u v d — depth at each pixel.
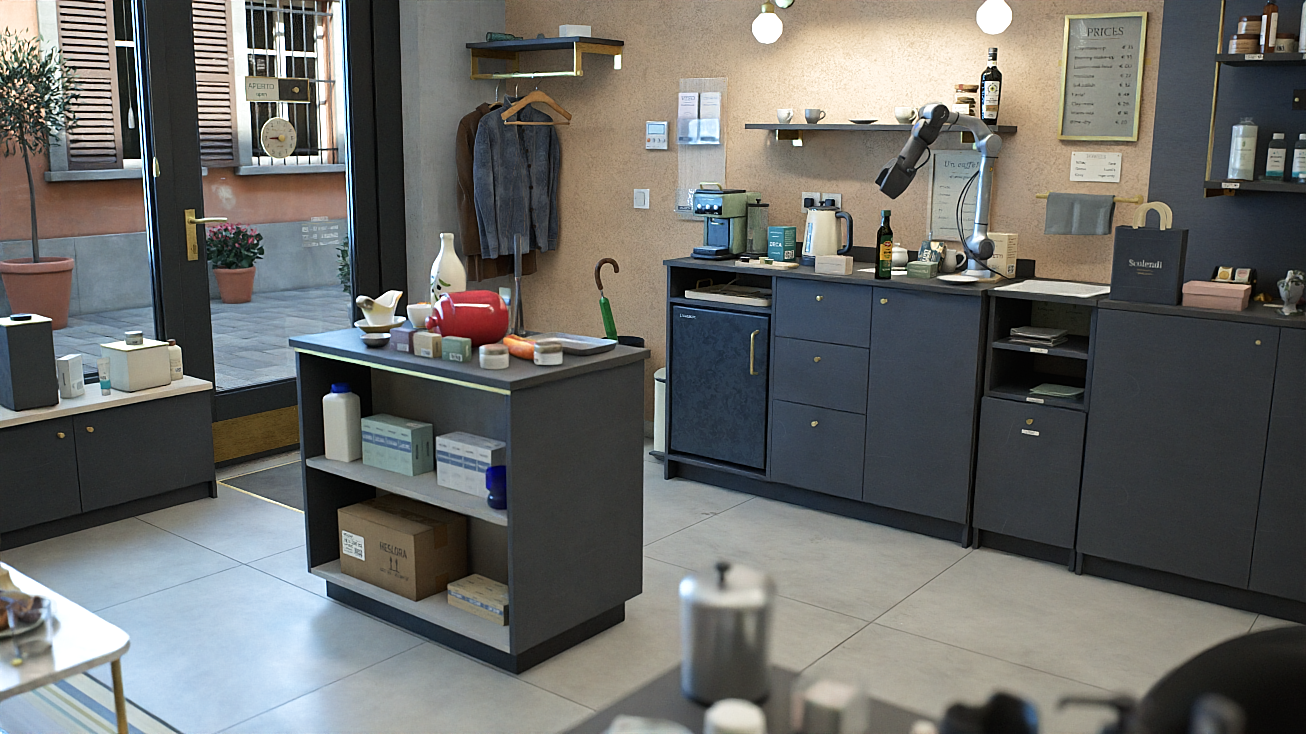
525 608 2.901
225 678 2.916
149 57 4.219
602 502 3.093
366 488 3.535
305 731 2.663
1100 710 2.788
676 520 4.167
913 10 4.189
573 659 3.054
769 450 4.317
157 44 4.236
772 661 3.052
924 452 3.918
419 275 5.296
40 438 3.794
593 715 1.243
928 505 3.939
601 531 3.106
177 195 4.401
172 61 4.308
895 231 4.374
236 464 4.795
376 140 5.111
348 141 5.025
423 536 3.158
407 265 5.338
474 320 3.066
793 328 4.168
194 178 4.448
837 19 4.384
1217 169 3.616
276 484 4.525
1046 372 4.071
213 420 4.658
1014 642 3.171
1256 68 3.499
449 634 3.107
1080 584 3.587
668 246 5.061
